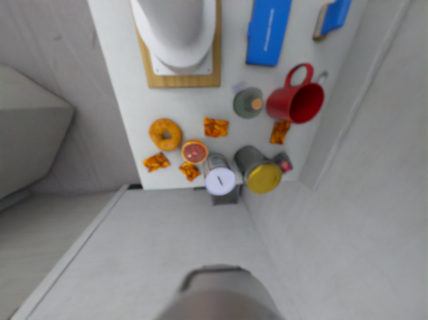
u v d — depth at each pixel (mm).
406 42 247
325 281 433
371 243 312
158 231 915
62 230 1000
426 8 225
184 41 183
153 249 804
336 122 350
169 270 705
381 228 294
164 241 850
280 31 269
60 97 994
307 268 504
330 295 418
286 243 620
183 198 1229
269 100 332
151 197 1237
